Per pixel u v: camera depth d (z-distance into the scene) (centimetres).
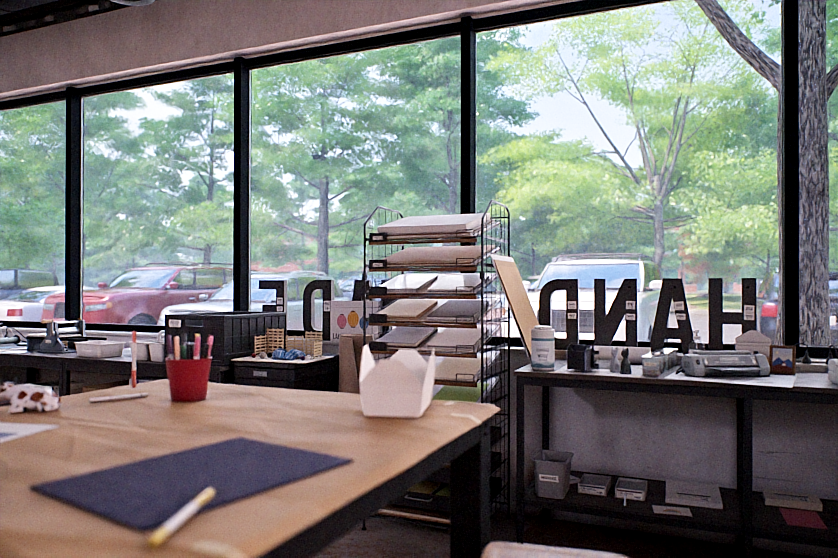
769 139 2515.8
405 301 348.5
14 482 108.7
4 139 3936.2
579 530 328.1
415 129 2973.1
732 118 2516.5
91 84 499.2
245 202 440.2
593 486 297.1
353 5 395.1
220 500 98.3
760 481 305.1
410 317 319.6
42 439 139.5
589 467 336.7
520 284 339.6
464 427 156.3
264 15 421.7
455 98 2977.0
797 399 248.5
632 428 328.3
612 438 332.2
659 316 326.5
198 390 186.5
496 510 333.3
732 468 309.9
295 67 2761.2
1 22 532.1
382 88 2965.1
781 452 301.7
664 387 267.7
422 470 138.1
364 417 163.8
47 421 158.3
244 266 439.1
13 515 92.9
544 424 340.3
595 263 1067.9
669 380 265.6
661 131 2778.5
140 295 1300.8
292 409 174.4
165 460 121.1
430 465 142.2
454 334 327.9
